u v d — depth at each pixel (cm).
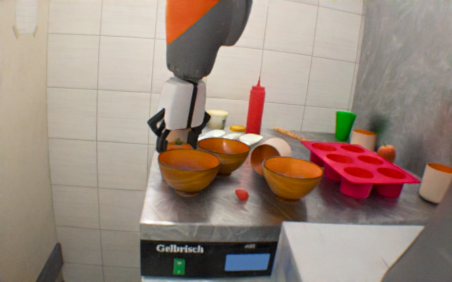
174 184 55.6
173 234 48.8
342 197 63.8
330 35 116.8
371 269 34.3
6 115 79.3
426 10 80.6
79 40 104.8
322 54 118.4
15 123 85.2
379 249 38.6
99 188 120.4
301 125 124.9
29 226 96.3
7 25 73.9
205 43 57.7
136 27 106.6
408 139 88.6
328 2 113.2
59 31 102.9
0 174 77.0
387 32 100.2
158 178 64.7
